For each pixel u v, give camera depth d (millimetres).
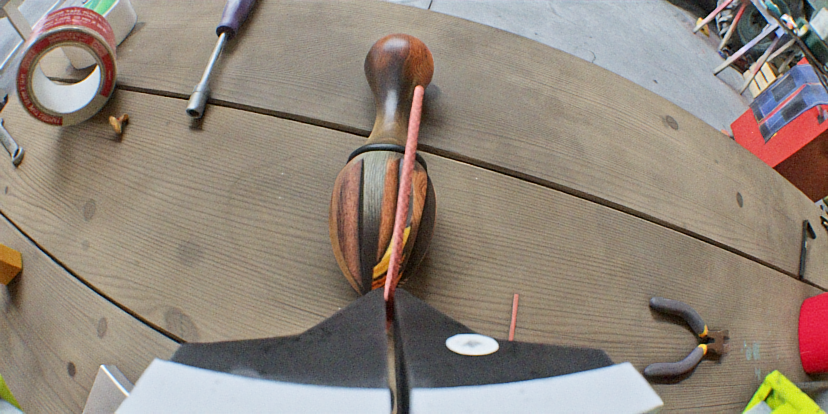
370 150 185
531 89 291
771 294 238
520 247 228
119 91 247
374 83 227
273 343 55
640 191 262
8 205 178
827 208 1716
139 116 237
